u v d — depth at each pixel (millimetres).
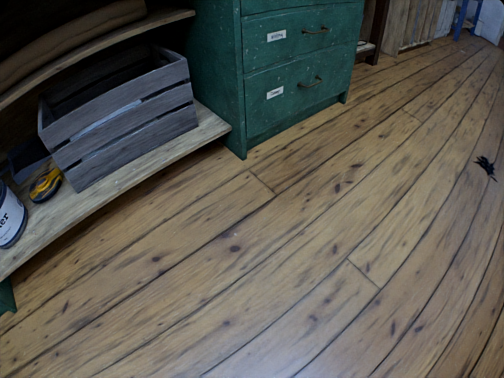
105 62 810
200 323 675
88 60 960
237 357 620
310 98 1038
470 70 1789
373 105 1263
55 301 680
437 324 629
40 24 676
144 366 592
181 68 734
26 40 674
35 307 656
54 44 514
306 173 985
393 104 1281
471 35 2924
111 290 721
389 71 1529
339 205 898
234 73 736
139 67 921
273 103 916
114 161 795
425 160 1030
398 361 581
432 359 566
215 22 652
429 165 1013
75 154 678
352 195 923
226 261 787
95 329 642
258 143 1067
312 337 648
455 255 768
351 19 856
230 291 732
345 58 1006
